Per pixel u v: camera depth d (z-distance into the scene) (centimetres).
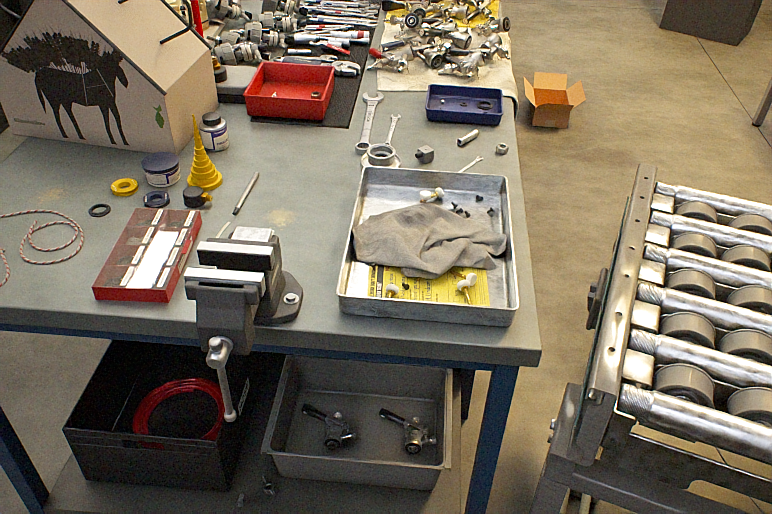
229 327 95.2
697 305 138.7
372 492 166.9
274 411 169.1
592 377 117.4
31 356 223.8
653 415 116.4
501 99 168.6
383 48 195.3
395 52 184.9
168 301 114.2
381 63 185.7
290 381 180.6
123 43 138.3
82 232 128.0
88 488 166.0
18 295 114.9
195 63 152.9
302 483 168.3
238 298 93.9
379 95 173.8
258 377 187.1
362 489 167.4
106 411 174.0
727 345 133.6
